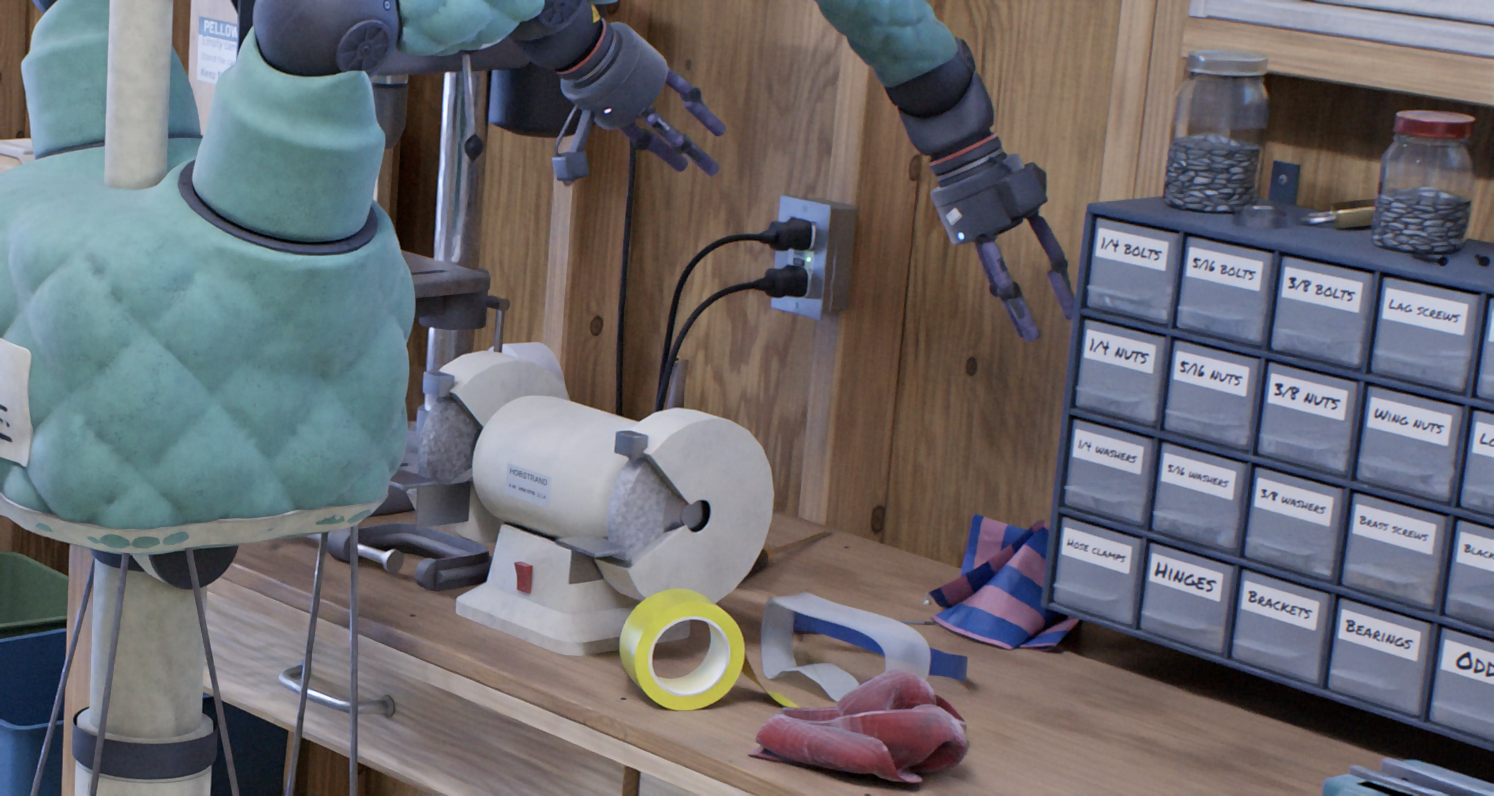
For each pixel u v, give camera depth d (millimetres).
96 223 2996
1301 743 3097
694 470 3186
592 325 4060
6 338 3044
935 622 3411
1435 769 2506
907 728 2921
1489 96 3065
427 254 4358
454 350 3803
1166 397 3166
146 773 3218
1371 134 3270
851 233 3658
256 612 3591
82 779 3257
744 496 3228
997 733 3089
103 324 2958
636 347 4082
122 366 2966
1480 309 2901
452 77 3731
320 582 3277
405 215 4382
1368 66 3156
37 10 4967
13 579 4907
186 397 2989
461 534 3402
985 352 3666
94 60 3178
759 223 3900
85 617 3861
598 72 3347
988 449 3680
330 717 3515
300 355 3025
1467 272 2936
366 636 3362
